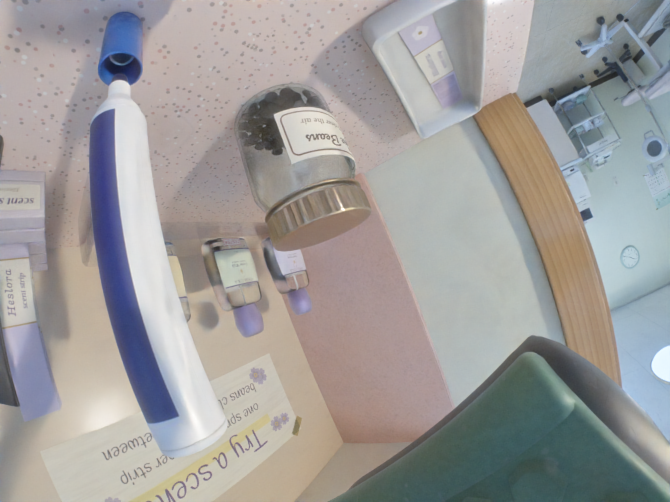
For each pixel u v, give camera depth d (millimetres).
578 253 224
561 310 237
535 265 259
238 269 245
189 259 316
